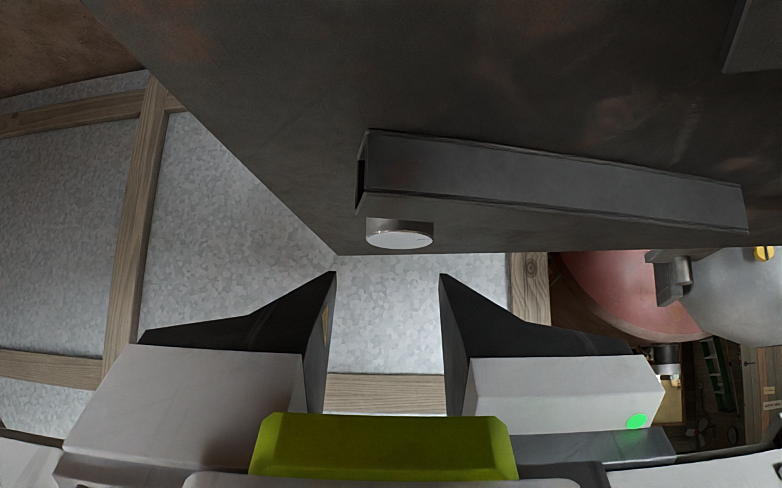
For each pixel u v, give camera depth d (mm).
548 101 149
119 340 1205
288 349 98
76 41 1332
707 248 342
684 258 363
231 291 1242
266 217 1283
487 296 1159
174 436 73
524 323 114
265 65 132
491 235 300
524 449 86
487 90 144
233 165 1338
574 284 1277
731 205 201
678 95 140
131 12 107
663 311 1191
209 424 76
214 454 71
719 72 126
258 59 129
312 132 172
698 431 7440
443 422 64
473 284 1171
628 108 150
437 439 62
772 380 5226
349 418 64
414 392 1087
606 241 310
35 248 1364
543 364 93
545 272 1118
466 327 111
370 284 1202
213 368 88
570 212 178
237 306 1229
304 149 185
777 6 89
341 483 57
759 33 99
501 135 172
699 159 184
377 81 141
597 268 1241
